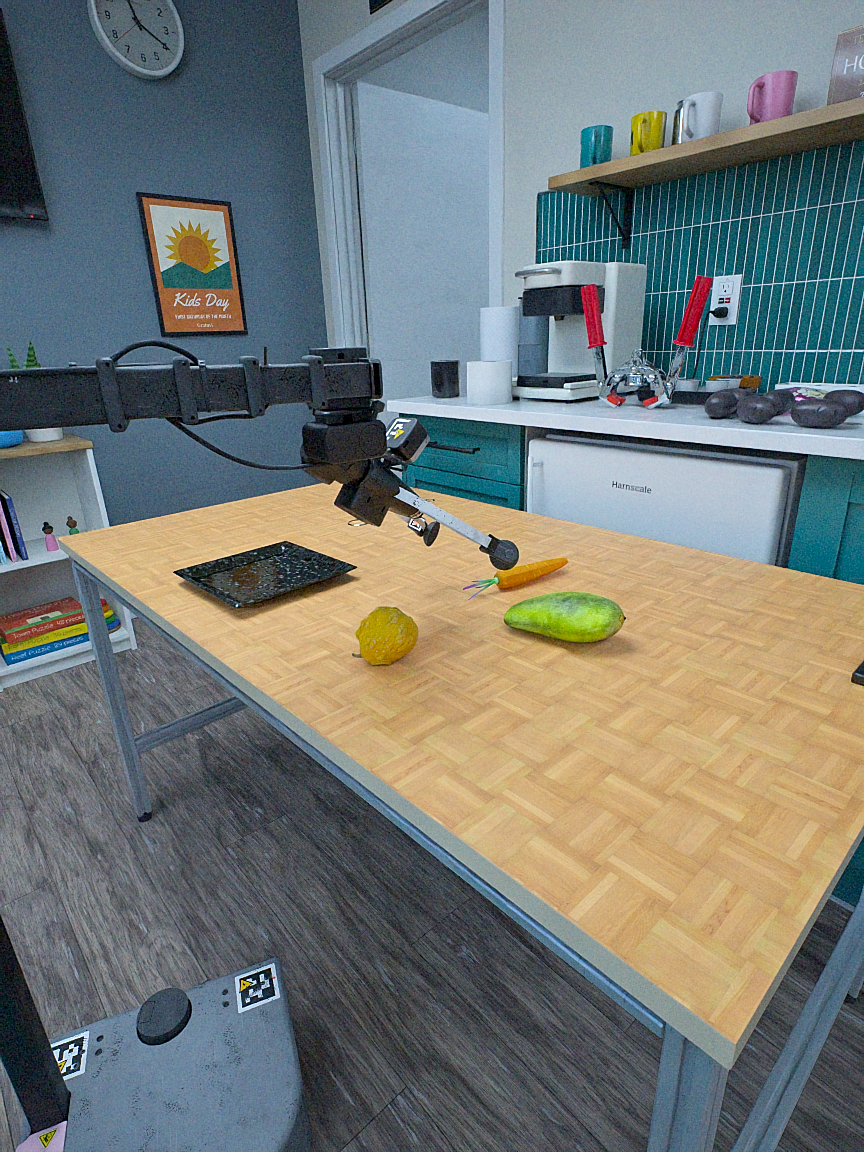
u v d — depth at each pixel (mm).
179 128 2316
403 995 1092
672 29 1512
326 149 2556
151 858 1403
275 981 955
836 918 1205
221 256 2513
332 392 591
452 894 1286
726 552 1140
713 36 1453
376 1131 906
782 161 1416
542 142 1846
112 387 511
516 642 773
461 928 1211
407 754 573
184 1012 900
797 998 1064
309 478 3045
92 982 1133
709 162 1440
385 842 1424
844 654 718
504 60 1864
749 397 1086
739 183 1492
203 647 792
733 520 1115
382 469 726
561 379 1485
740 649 737
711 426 1076
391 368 2965
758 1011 357
